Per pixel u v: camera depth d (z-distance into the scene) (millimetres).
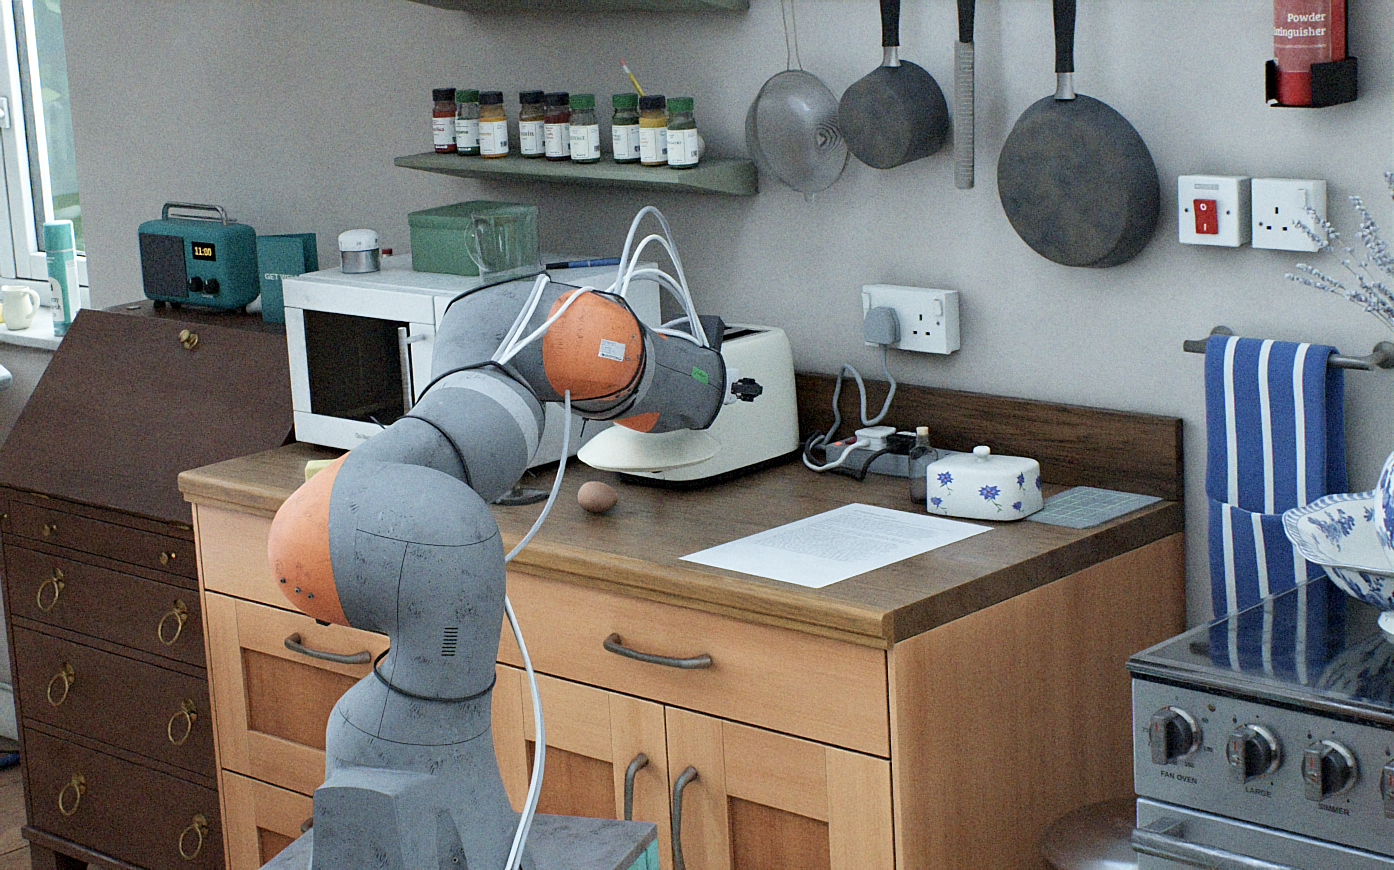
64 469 4678
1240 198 3419
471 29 4411
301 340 4182
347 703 2786
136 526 4523
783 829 3391
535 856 2903
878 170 3861
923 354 3865
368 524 2705
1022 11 3633
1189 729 2842
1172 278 3544
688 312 3451
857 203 3900
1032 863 3436
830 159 3842
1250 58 3401
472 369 2940
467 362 2959
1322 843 2767
